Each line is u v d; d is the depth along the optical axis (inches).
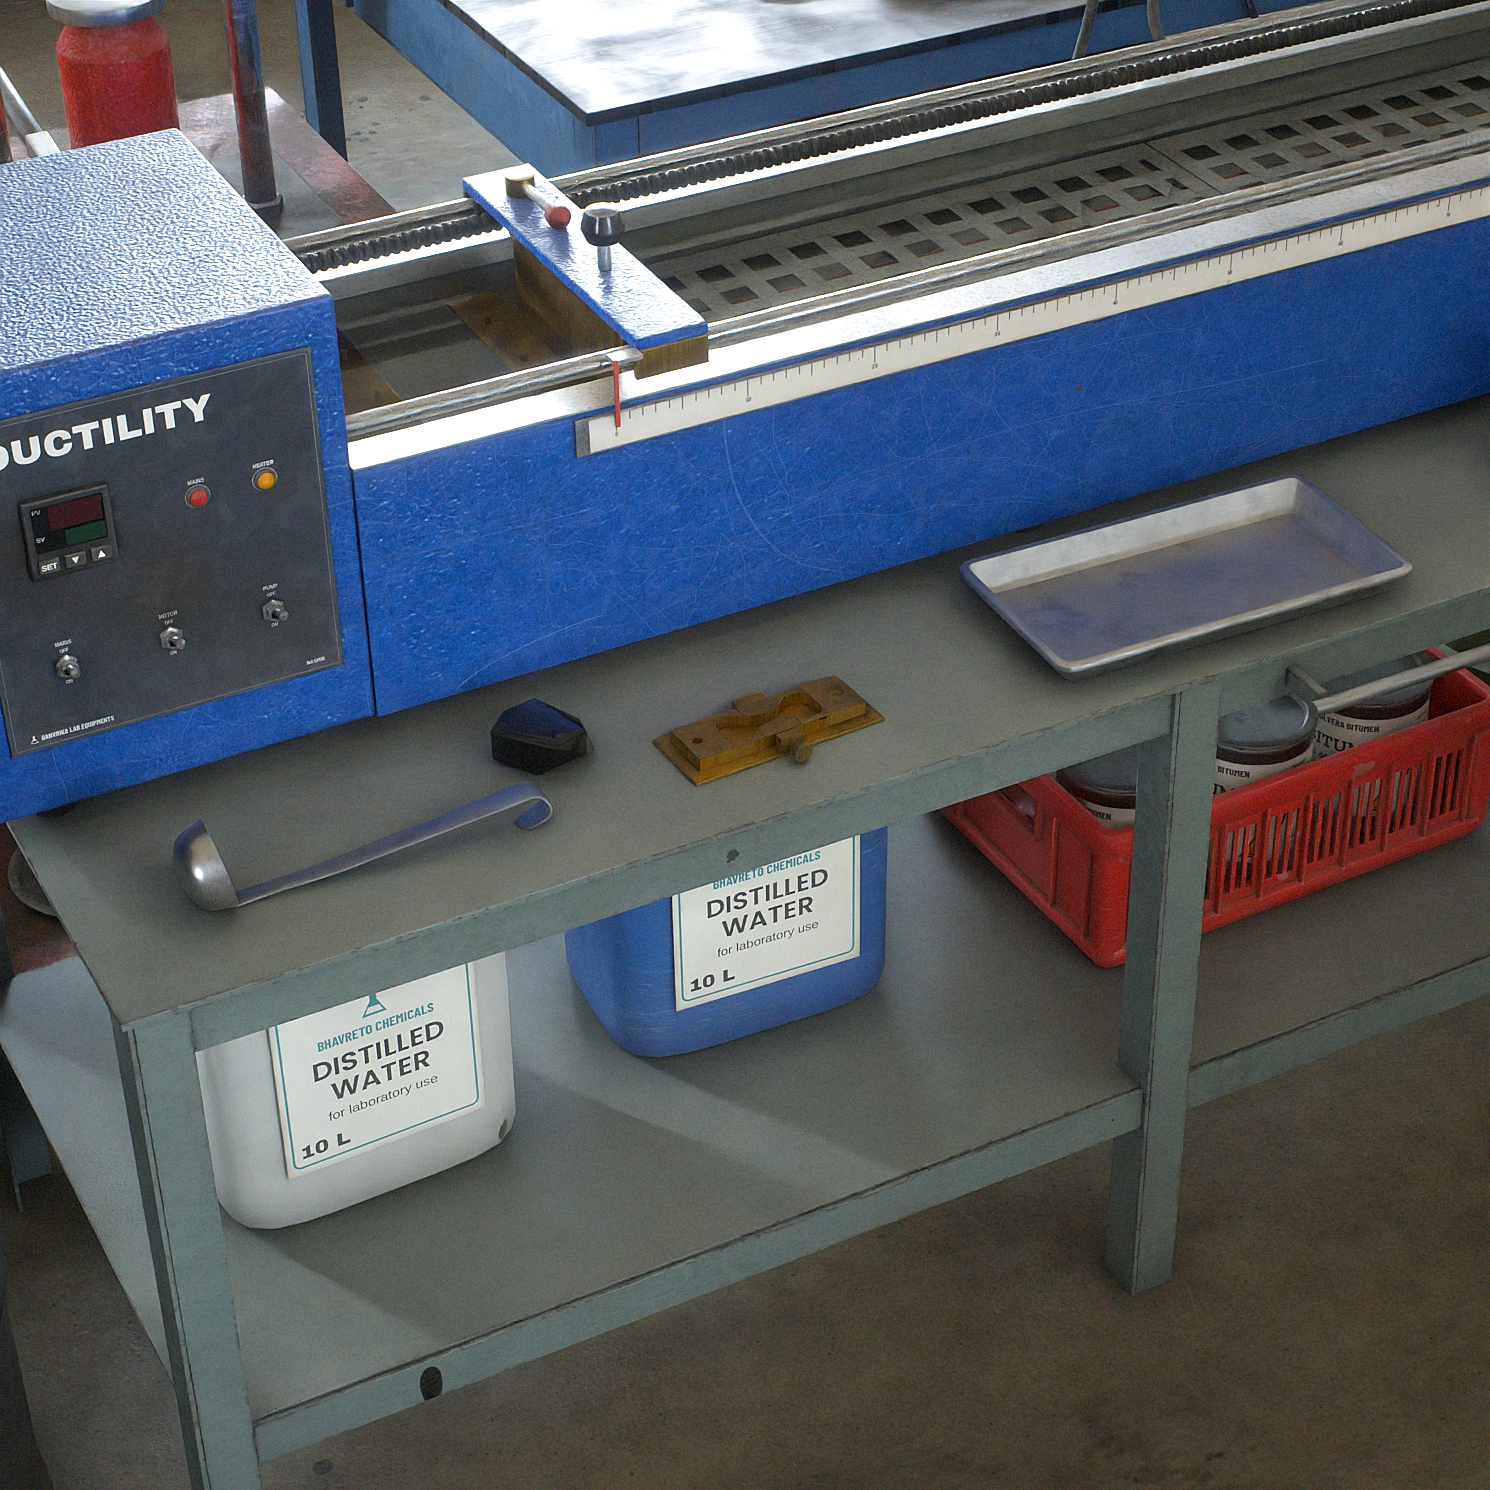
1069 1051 96.49
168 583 78.79
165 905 78.67
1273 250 90.67
